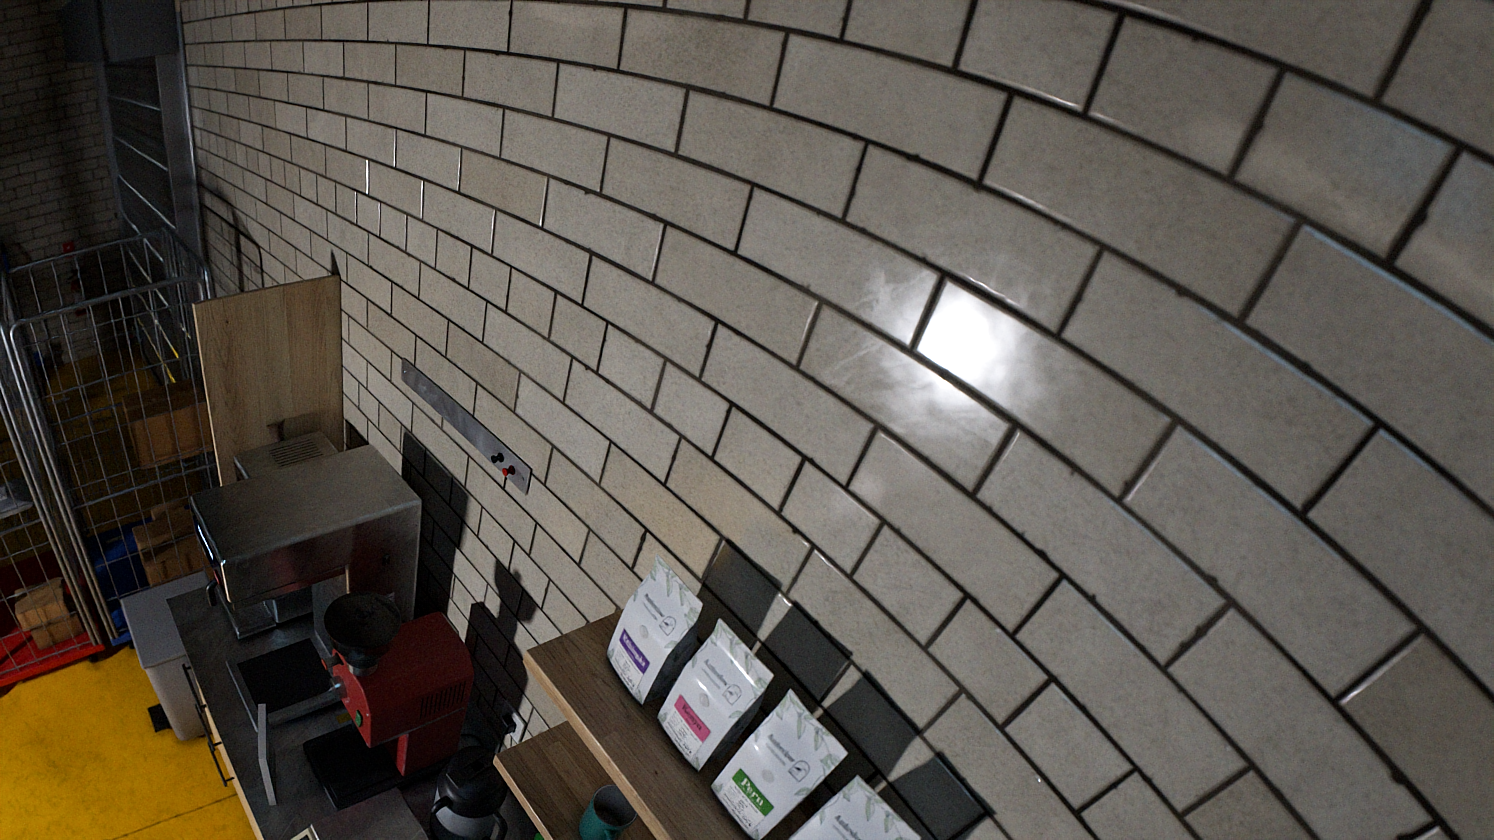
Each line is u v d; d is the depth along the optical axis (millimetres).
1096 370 356
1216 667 315
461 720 1643
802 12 440
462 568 1633
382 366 1643
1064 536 427
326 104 1366
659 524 966
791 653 800
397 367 1572
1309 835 246
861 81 430
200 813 2686
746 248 644
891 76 403
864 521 638
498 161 959
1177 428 307
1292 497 235
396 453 1752
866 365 569
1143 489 347
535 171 897
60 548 2567
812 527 710
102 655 3230
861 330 558
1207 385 275
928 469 544
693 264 724
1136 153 257
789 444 701
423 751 1670
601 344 936
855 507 644
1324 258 169
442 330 1328
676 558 956
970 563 529
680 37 574
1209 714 325
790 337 643
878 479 604
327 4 1169
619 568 1091
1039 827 504
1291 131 156
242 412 1838
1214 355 263
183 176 2611
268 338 1710
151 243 3746
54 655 2968
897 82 401
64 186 4310
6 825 2621
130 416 2485
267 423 1901
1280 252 194
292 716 1858
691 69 586
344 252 1593
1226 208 216
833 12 414
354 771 1734
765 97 528
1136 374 325
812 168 524
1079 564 420
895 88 406
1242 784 301
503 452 1284
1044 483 432
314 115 1440
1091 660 426
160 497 4039
